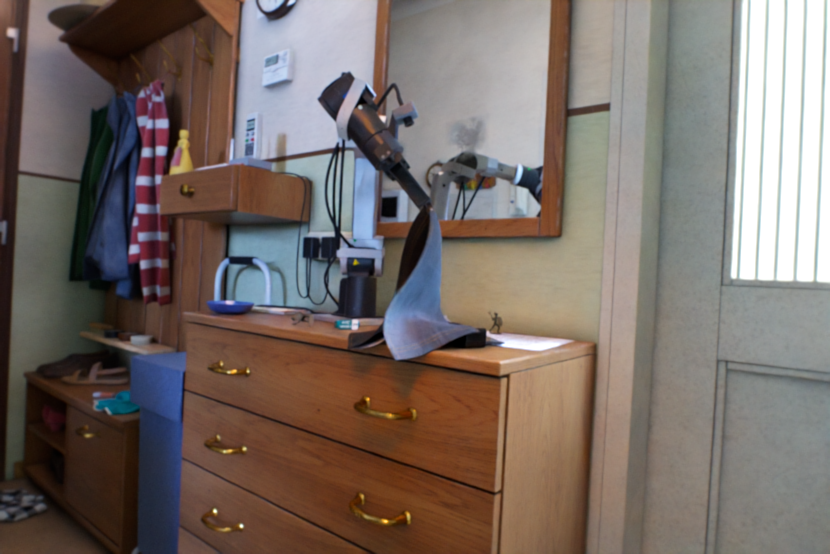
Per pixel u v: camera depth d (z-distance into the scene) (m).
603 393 0.972
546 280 1.053
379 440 0.829
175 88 1.953
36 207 2.119
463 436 0.733
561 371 0.855
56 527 1.731
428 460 0.769
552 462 0.842
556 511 0.866
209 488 1.126
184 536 1.186
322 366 0.915
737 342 0.958
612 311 0.967
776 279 0.929
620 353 0.955
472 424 0.724
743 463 0.960
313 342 0.917
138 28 1.961
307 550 0.926
